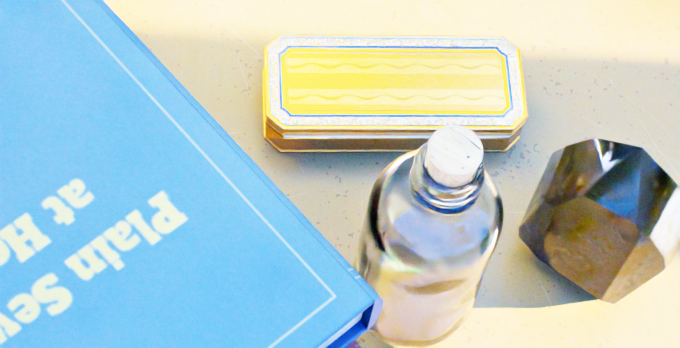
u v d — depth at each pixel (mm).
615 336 517
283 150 537
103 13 458
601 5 577
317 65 536
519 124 533
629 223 476
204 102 544
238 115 543
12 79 445
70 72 448
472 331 513
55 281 418
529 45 566
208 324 417
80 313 415
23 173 432
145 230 427
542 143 548
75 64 449
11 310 413
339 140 533
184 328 415
